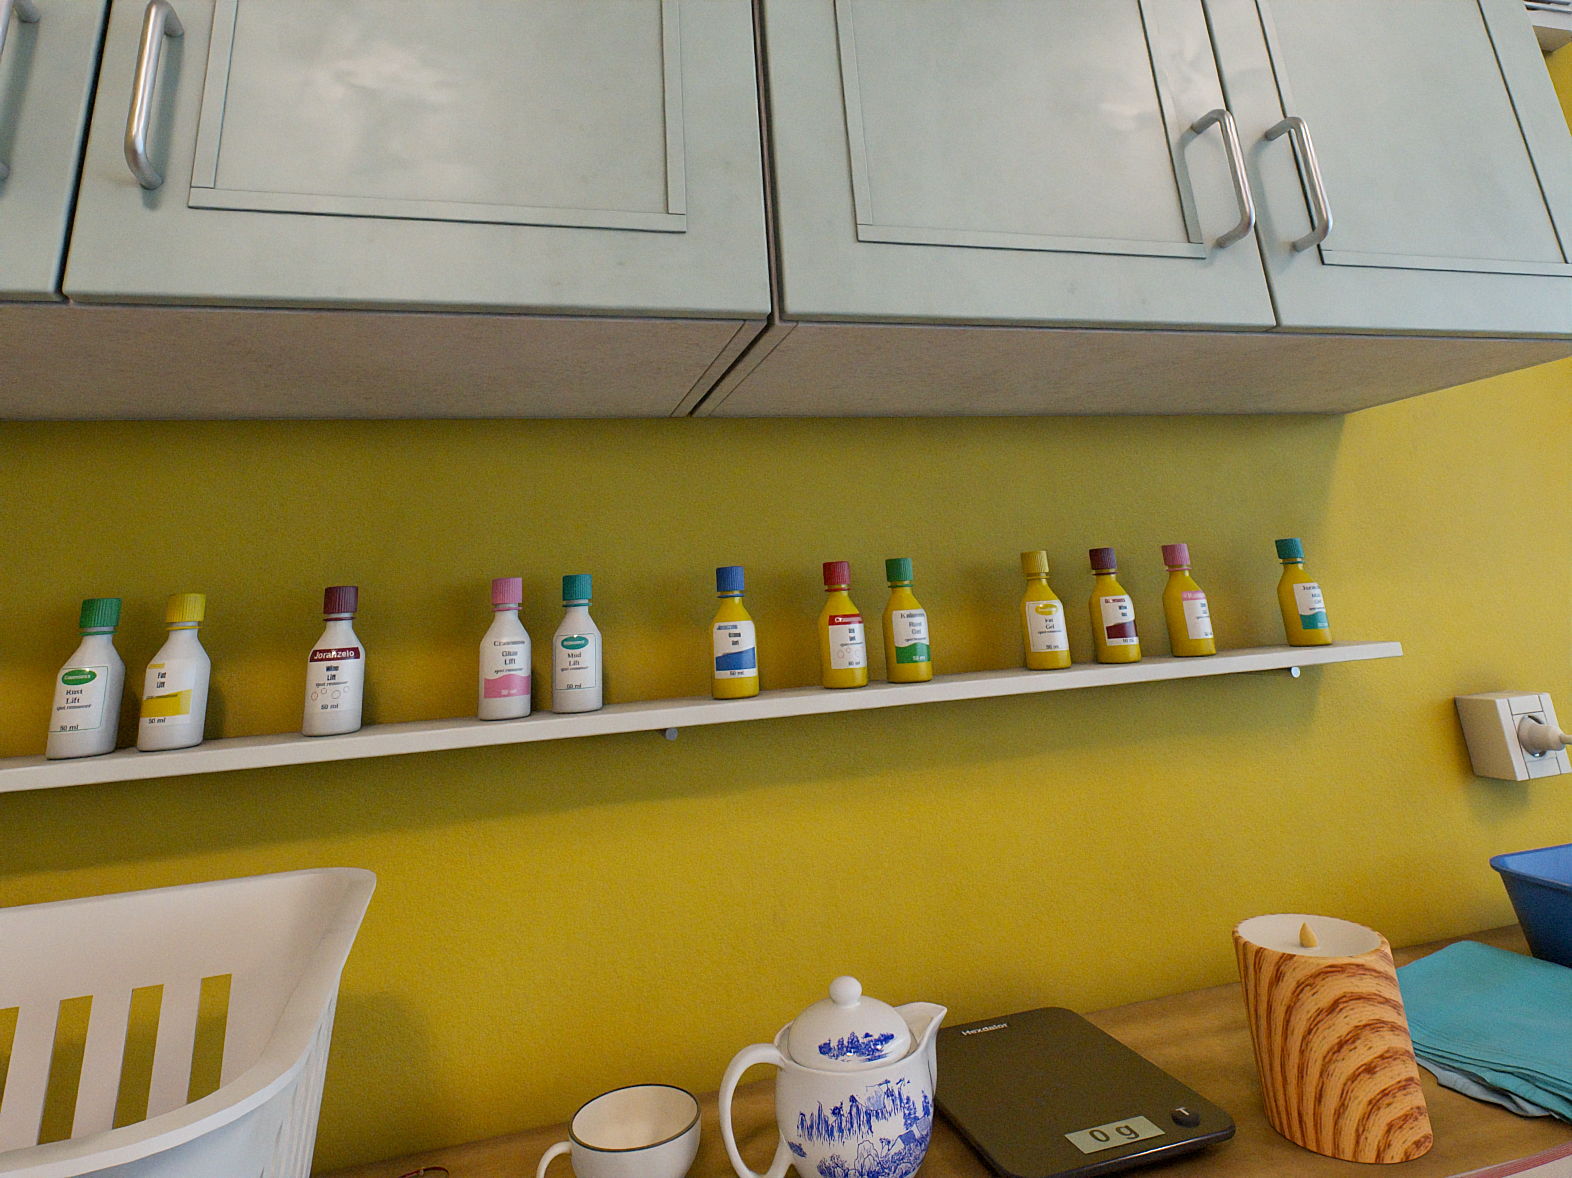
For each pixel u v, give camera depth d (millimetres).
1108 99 744
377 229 554
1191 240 720
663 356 685
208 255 524
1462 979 808
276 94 562
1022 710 902
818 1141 570
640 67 637
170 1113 288
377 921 713
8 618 708
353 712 698
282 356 625
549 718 710
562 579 780
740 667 775
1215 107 774
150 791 699
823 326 638
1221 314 709
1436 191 815
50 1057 513
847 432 941
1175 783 922
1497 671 1068
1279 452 1079
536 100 608
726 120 642
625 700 808
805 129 658
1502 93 882
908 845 835
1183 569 929
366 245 550
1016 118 713
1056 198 700
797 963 782
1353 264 759
